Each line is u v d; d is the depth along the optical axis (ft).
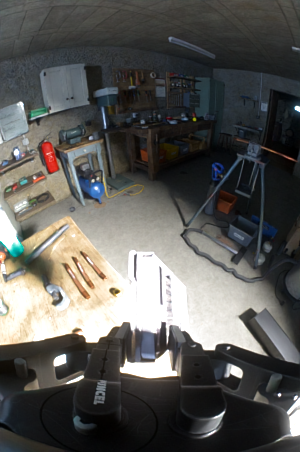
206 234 5.744
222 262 4.921
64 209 7.509
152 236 5.951
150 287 0.364
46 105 4.998
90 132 7.393
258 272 4.476
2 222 1.760
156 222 6.501
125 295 1.691
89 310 1.554
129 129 7.465
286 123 17.672
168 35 4.187
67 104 5.277
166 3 1.731
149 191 8.255
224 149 13.608
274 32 1.762
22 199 6.565
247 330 3.225
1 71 2.977
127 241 5.823
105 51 5.226
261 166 3.590
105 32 3.507
